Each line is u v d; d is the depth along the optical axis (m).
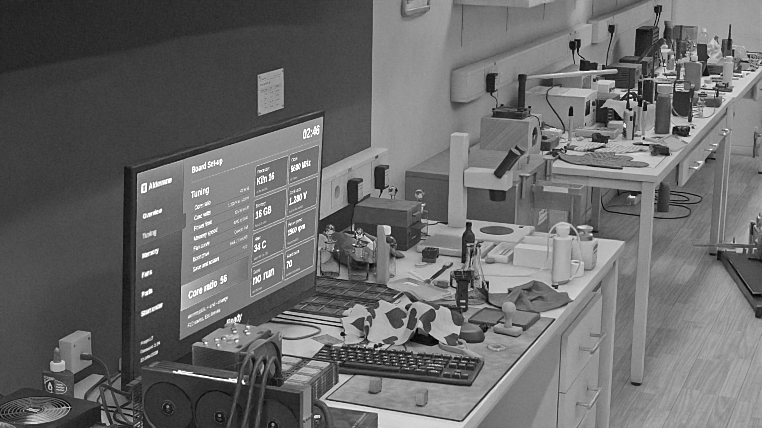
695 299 5.933
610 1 7.306
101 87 2.753
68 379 2.529
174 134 3.049
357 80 4.032
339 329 3.134
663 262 6.516
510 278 3.565
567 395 3.621
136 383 2.172
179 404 2.146
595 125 5.662
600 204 7.042
